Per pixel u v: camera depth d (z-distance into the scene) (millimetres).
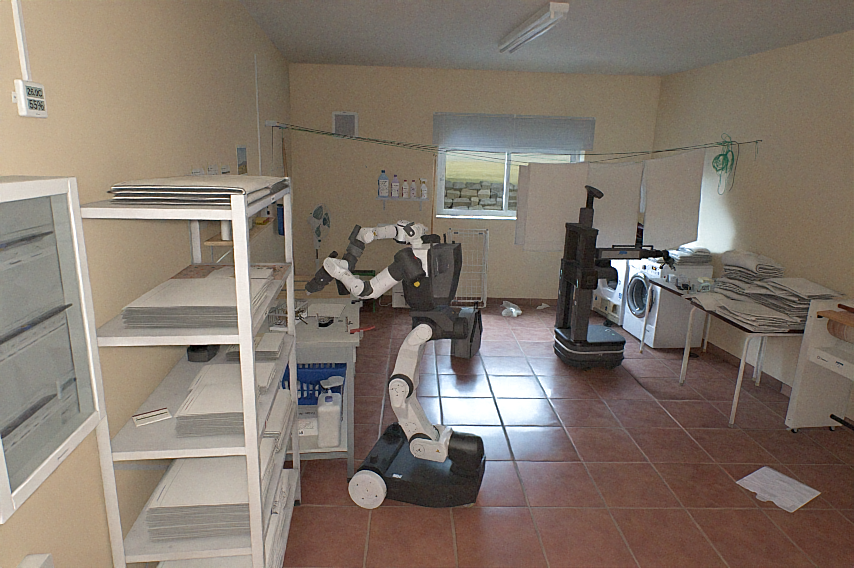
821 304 3369
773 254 4327
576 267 4460
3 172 1130
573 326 4482
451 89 5882
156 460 1980
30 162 1223
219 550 1650
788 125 4173
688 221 4915
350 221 6201
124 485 1709
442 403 3888
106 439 1512
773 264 4114
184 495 1708
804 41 4016
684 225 4927
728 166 4851
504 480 2992
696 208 4885
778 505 2841
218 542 1678
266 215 4104
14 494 969
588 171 4711
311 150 5995
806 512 2798
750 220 4580
